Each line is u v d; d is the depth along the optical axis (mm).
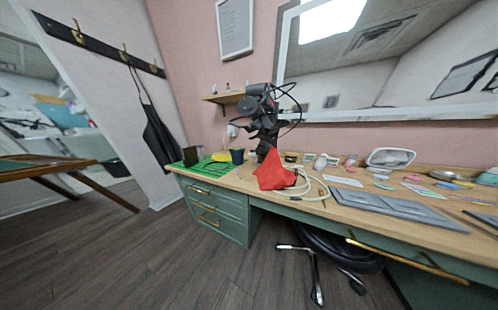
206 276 549
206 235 762
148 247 682
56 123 2408
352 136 525
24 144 2089
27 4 409
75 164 639
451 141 404
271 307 455
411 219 217
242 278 543
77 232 776
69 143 1594
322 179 405
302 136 623
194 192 573
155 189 954
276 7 442
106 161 1508
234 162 549
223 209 531
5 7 769
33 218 894
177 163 579
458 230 196
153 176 919
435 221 210
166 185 1036
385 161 445
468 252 167
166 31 691
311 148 632
